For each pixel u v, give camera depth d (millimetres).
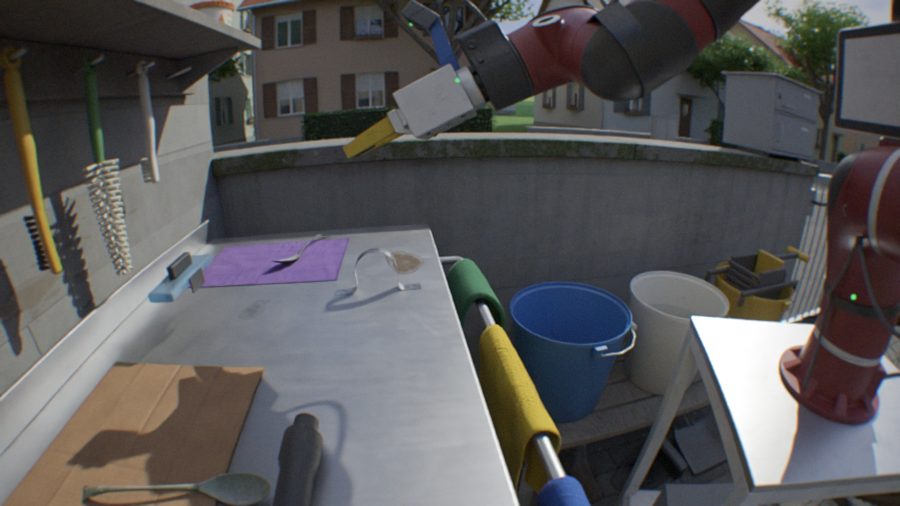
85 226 397
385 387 378
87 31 283
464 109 408
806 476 267
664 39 255
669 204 1137
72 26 250
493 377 481
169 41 459
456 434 318
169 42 465
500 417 448
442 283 609
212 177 874
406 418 337
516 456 403
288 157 893
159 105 593
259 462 271
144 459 238
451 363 417
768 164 1120
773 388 421
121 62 424
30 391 241
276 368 398
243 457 273
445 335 471
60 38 265
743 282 1023
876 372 308
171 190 669
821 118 15678
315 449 264
